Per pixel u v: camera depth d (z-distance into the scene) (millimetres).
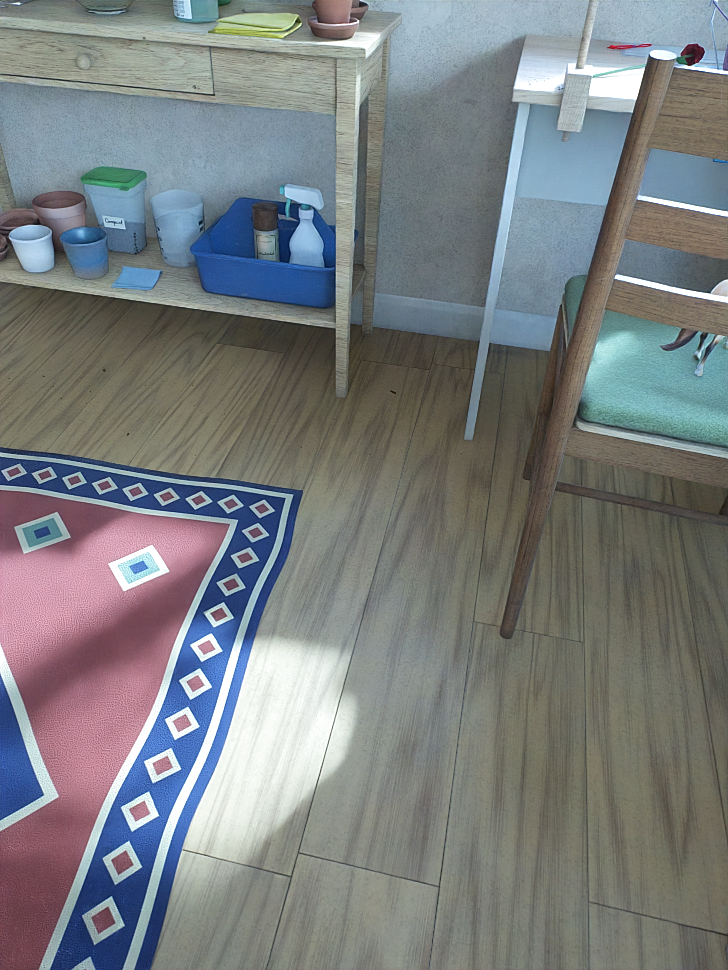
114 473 1549
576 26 1533
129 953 887
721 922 946
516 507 1530
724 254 783
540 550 1438
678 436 988
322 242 1674
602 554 1436
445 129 1715
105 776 1055
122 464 1588
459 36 1589
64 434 1659
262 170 1869
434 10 1569
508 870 985
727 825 1041
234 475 1574
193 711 1135
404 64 1647
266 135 1811
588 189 1681
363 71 1427
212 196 1942
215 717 1129
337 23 1322
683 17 1485
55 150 1953
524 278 1904
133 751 1085
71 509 1467
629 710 1176
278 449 1646
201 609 1287
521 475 1609
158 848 980
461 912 944
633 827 1034
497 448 1678
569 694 1194
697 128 709
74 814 1014
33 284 1794
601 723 1156
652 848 1013
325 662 1224
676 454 1006
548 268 1874
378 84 1616
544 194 1708
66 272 1825
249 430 1695
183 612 1283
